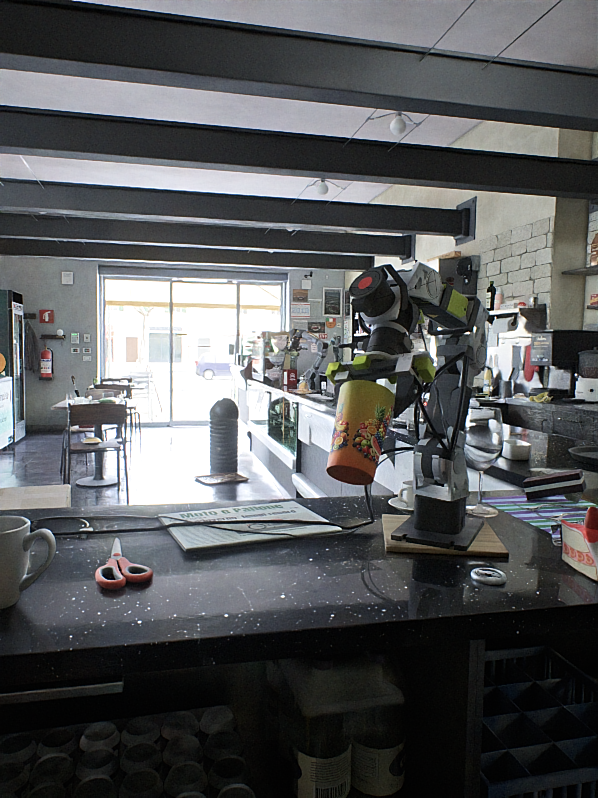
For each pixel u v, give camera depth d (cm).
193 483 562.2
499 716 104.0
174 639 67.7
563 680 116.6
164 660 67.4
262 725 115.9
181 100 526.3
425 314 103.5
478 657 80.7
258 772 107.5
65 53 243.1
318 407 371.7
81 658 65.4
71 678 65.4
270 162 382.7
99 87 502.5
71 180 783.0
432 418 105.8
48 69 252.1
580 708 107.8
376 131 593.5
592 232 461.7
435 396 106.7
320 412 363.5
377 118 345.2
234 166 381.5
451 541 98.8
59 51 242.6
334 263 849.8
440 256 605.4
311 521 111.0
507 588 83.9
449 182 410.4
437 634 74.5
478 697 81.2
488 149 554.3
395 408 82.9
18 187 499.1
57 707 107.3
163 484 556.3
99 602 77.3
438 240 654.4
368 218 565.4
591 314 464.6
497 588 83.8
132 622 71.8
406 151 401.4
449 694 85.9
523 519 118.7
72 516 114.7
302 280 969.0
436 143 625.0
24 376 894.2
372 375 88.4
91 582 83.9
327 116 557.4
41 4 240.7
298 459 445.7
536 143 483.5
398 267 764.7
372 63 270.4
